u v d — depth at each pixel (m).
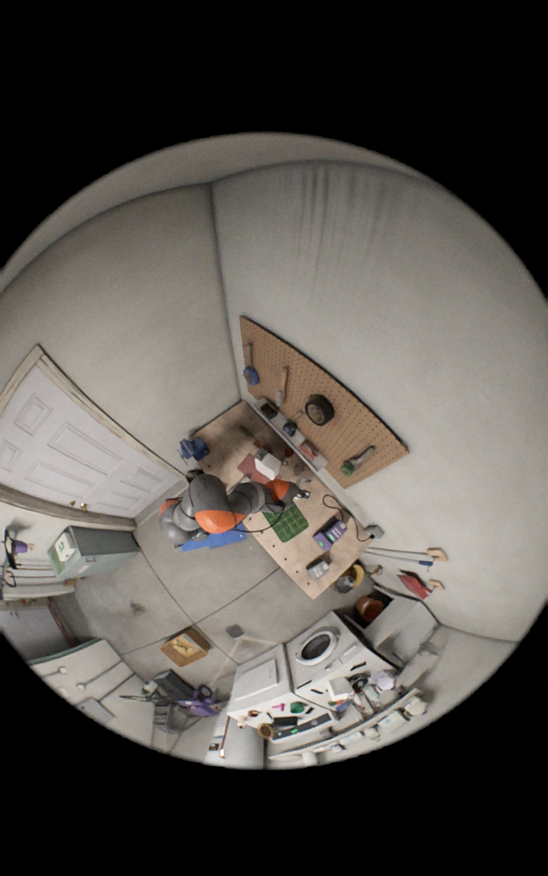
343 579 1.680
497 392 0.190
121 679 0.736
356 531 1.200
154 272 0.467
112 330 0.543
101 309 0.435
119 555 1.502
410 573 0.946
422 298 0.229
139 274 0.432
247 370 1.041
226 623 1.610
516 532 0.190
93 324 0.455
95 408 0.727
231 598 1.741
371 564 1.528
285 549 1.170
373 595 1.690
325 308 0.460
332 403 0.709
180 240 0.403
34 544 0.712
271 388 1.034
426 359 0.322
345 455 0.855
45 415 0.566
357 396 0.607
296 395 0.881
